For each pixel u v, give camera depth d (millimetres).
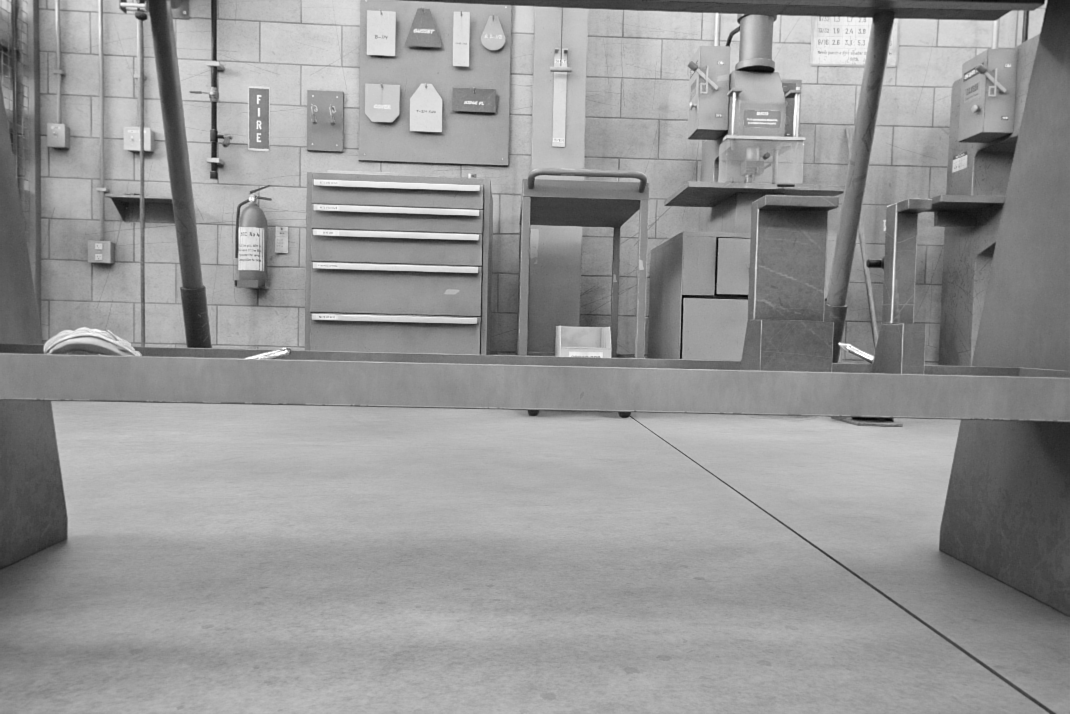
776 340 856
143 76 3838
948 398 758
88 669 757
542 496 1580
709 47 3689
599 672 769
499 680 746
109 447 2079
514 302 4341
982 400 760
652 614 931
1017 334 1075
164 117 1075
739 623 911
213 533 1247
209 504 1447
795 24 4351
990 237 3904
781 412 753
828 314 1192
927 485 1820
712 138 3867
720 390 750
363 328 3501
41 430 1128
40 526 1133
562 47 4007
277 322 4295
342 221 3483
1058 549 990
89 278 4251
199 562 1095
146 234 4254
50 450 1151
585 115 4323
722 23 4335
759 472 1929
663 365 1046
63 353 783
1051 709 727
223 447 2118
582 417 3081
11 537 1069
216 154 4193
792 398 753
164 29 1041
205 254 4269
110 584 999
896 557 1208
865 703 723
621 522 1379
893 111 4387
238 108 4251
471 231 3506
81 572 1045
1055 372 996
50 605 924
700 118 3698
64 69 4212
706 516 1443
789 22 4349
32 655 787
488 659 793
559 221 3661
